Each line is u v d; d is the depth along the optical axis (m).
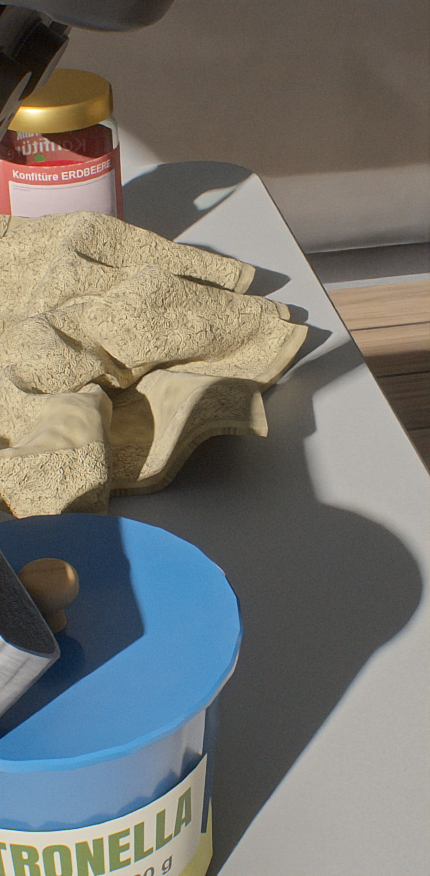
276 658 0.544
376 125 2.387
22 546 0.450
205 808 0.435
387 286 2.367
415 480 0.644
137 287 0.699
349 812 0.478
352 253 2.494
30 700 0.391
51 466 0.603
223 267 0.762
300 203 2.429
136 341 0.685
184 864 0.431
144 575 0.437
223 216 0.891
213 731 0.420
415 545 0.603
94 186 0.774
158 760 0.394
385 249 2.503
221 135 2.342
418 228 2.496
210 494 0.636
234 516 0.622
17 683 0.363
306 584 0.581
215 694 0.395
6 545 0.450
